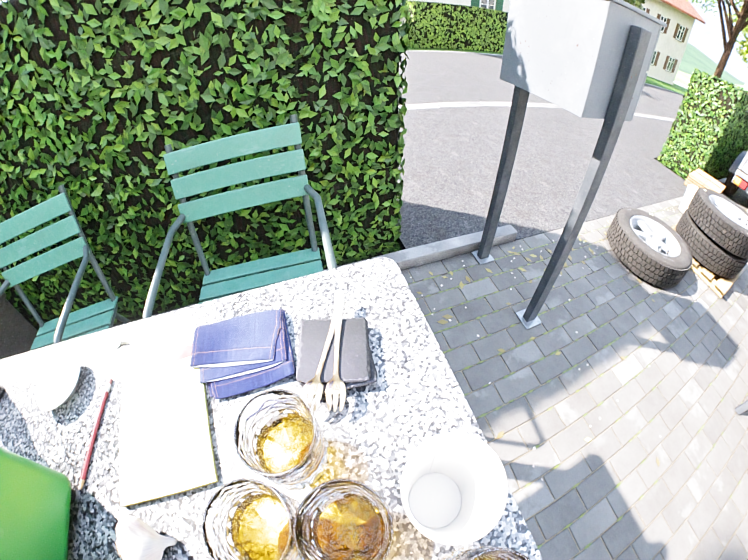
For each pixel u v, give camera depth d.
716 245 1.372
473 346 1.279
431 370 0.407
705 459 0.784
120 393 0.365
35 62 0.528
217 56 0.795
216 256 1.285
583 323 1.330
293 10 0.770
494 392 1.128
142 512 0.259
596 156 0.785
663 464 0.820
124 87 0.723
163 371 0.389
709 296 1.396
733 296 1.381
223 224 1.203
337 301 0.453
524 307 1.413
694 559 0.558
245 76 0.861
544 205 2.040
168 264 1.216
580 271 1.576
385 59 0.987
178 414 0.346
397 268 0.541
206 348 0.412
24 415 0.310
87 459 0.284
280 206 1.249
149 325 0.455
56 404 0.321
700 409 0.934
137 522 0.222
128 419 0.332
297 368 0.387
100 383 0.372
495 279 1.545
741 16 3.422
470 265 1.617
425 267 1.611
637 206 2.112
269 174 0.863
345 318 0.469
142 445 0.311
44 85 0.578
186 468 0.299
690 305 1.363
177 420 0.340
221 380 0.387
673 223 1.968
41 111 0.615
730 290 1.421
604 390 1.082
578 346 1.244
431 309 1.422
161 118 0.848
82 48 0.580
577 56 0.626
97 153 0.809
